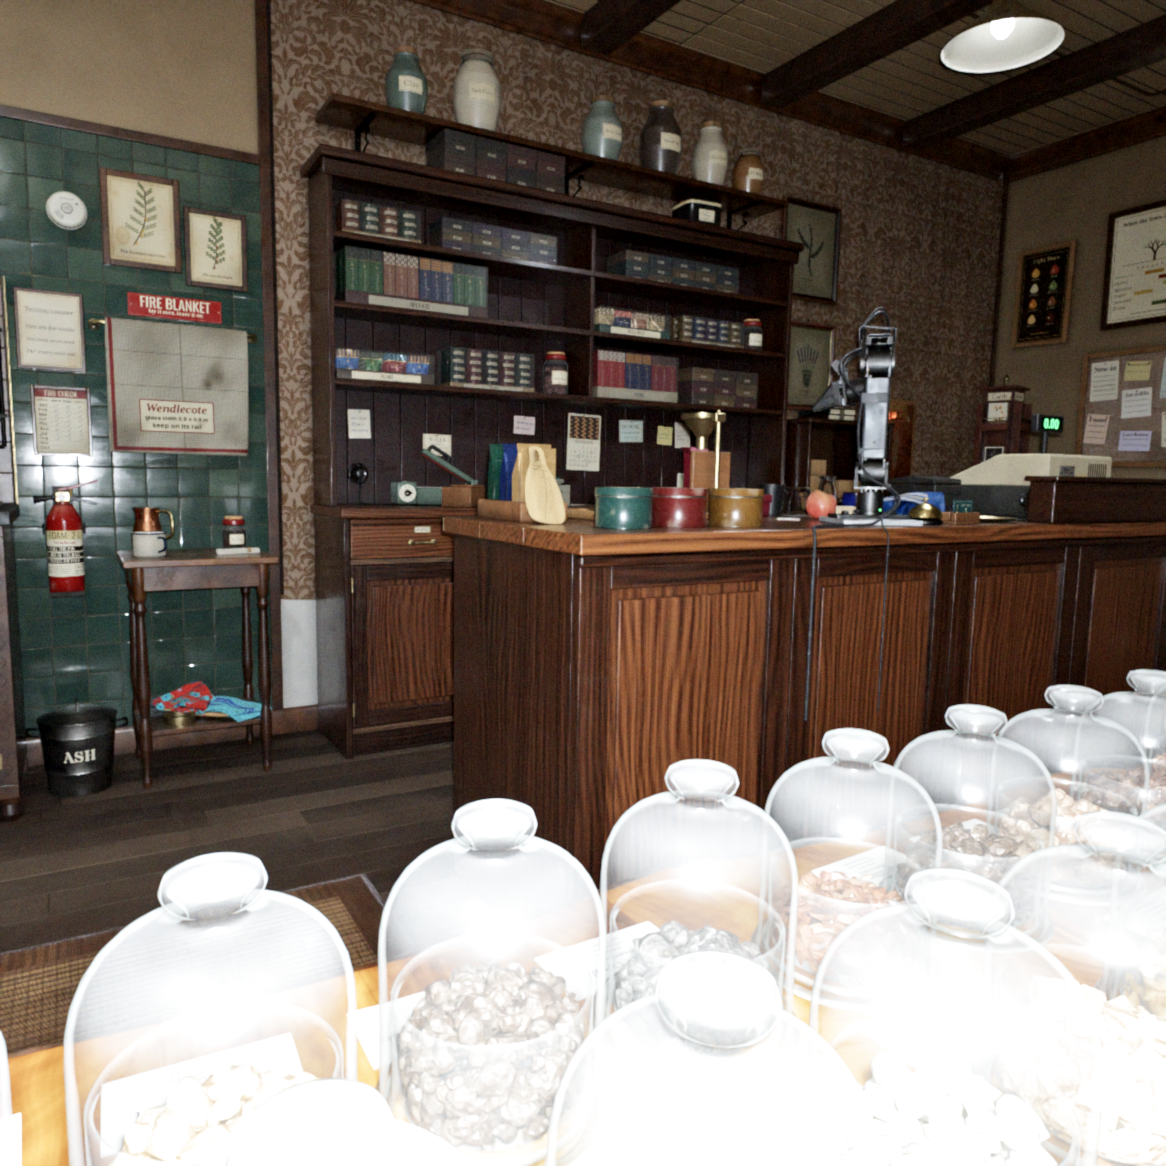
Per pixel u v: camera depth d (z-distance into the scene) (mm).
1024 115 4546
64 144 2836
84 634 3024
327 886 2149
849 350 4735
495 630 1967
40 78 2788
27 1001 1665
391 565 3117
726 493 1908
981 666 2295
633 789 1754
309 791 2799
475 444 3663
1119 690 2661
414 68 3182
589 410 3924
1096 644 2566
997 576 2286
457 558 2141
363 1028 397
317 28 3183
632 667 1719
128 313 2979
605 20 3485
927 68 4050
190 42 2988
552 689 1744
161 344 2962
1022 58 2647
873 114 4521
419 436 3535
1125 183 4661
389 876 2220
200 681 3037
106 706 3085
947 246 5042
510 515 1985
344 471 3397
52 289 2864
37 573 2933
